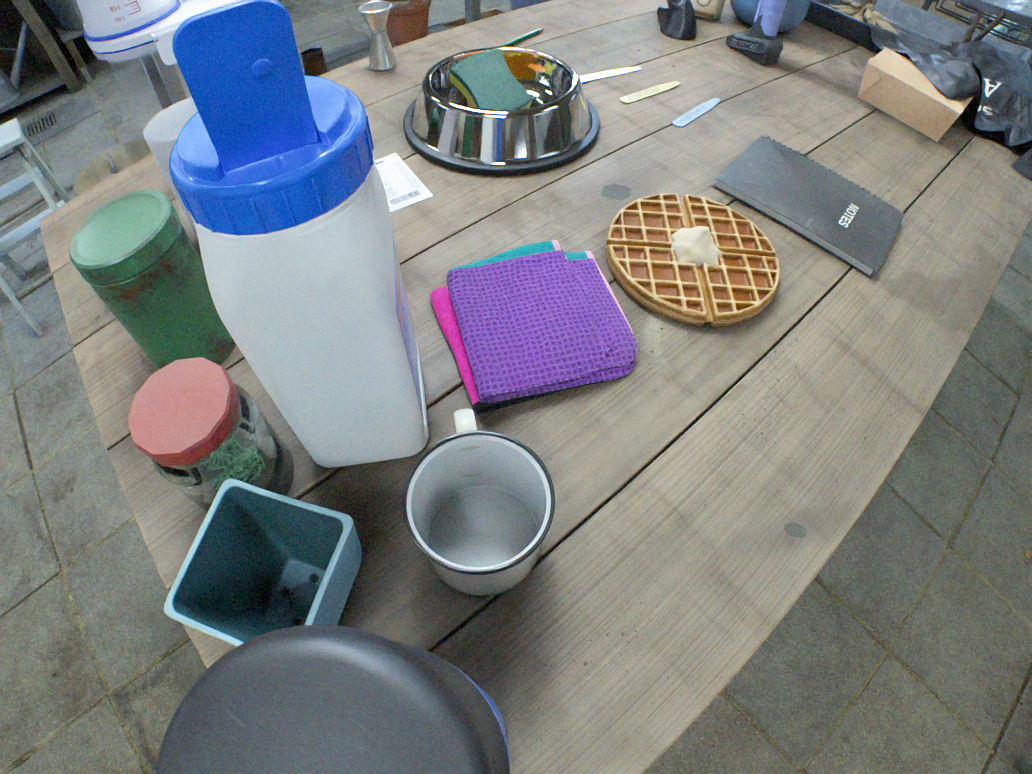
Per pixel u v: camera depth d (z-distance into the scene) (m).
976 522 1.187
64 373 1.419
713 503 0.390
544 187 0.580
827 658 1.037
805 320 0.485
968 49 0.815
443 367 0.452
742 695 1.008
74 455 1.276
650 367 0.454
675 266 0.494
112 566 1.125
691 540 0.376
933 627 1.056
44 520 1.176
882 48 0.787
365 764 0.085
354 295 0.253
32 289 1.420
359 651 0.097
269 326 0.258
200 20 0.140
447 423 0.425
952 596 1.091
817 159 0.636
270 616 0.341
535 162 0.588
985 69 0.796
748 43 0.777
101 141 2.131
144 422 0.295
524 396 0.436
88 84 2.520
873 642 1.048
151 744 0.927
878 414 0.431
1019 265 1.736
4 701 0.939
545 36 0.805
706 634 0.341
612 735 0.309
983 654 1.012
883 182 0.620
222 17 0.143
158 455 0.285
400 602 0.353
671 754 0.952
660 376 0.450
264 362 0.281
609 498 0.398
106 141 2.126
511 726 0.312
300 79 0.179
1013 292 1.650
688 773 0.931
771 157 0.609
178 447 0.287
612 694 0.322
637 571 0.365
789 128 0.673
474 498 0.389
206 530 0.287
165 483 0.394
